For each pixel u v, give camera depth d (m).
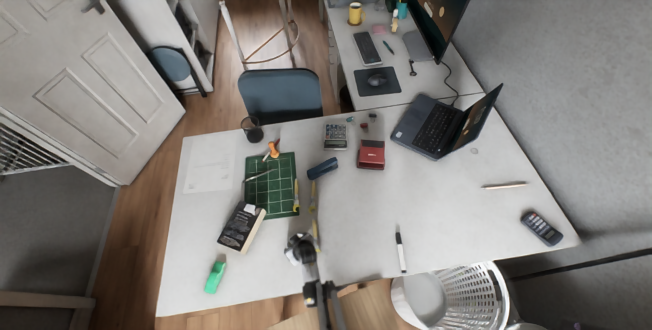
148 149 2.056
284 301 1.532
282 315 1.496
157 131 2.095
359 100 1.324
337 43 1.567
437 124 1.202
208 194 1.098
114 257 1.714
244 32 2.916
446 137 1.164
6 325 1.148
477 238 0.951
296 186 1.073
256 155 1.186
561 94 0.948
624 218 0.811
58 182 2.033
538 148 1.078
